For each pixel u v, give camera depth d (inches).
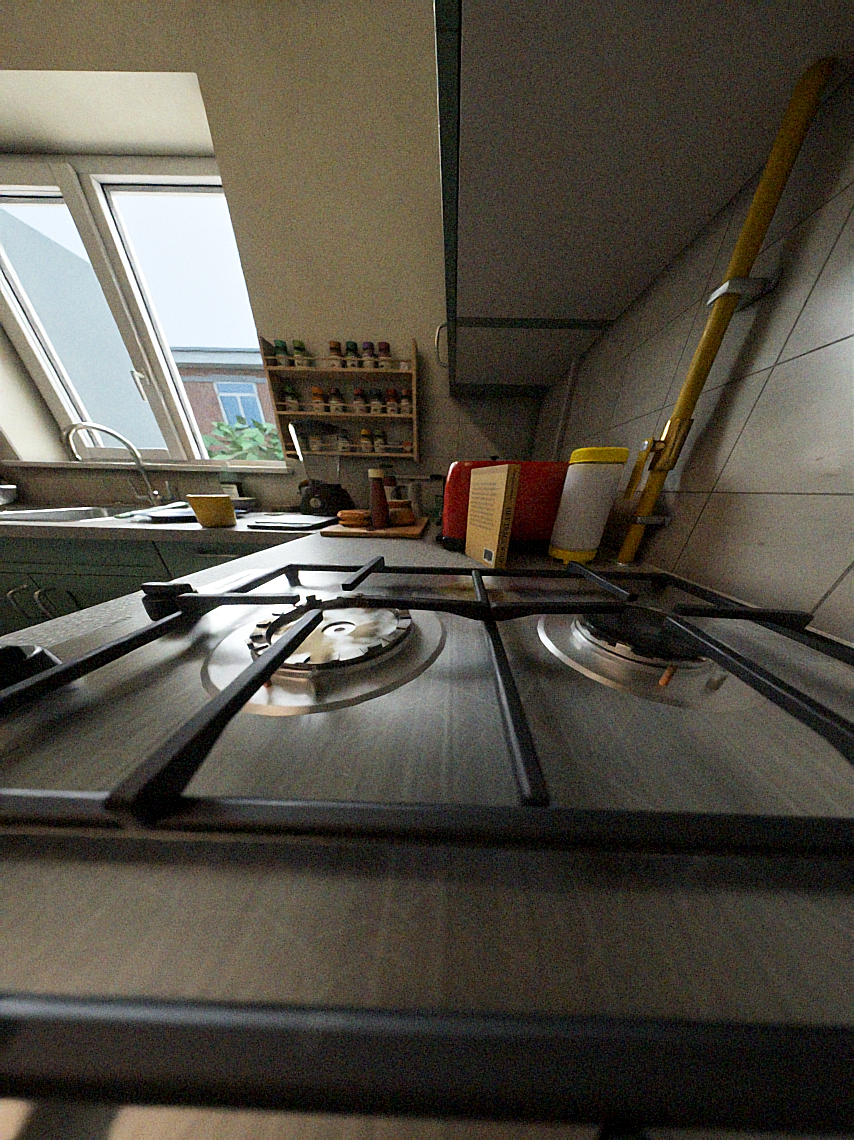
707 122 9.69
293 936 2.52
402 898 2.77
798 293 9.61
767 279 10.43
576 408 27.04
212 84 27.03
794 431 9.53
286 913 2.65
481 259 15.71
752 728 4.89
